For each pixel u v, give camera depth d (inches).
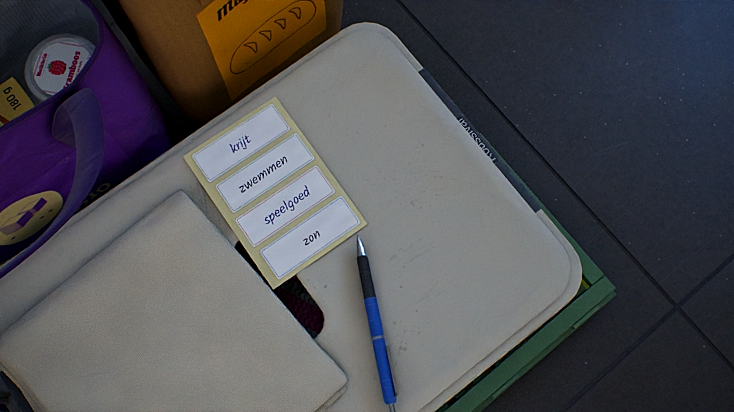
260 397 24.27
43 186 25.95
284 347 24.68
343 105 27.14
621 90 34.20
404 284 25.56
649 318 31.66
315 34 32.13
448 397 24.79
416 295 25.47
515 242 25.95
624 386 30.96
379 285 25.54
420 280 25.60
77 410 24.06
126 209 26.12
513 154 33.40
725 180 33.19
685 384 31.01
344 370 24.84
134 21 25.06
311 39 32.25
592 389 30.92
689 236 32.55
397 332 25.16
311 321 28.00
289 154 26.53
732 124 33.84
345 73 27.45
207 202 26.21
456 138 26.82
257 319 24.91
